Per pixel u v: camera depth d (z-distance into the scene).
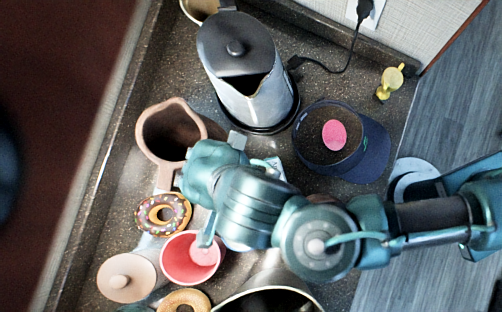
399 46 0.658
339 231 0.264
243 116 0.568
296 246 0.265
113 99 0.534
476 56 1.795
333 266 0.268
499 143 1.858
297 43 0.669
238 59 0.438
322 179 0.694
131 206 0.598
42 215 0.091
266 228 0.285
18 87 0.073
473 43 1.786
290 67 0.629
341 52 0.695
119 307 0.599
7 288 0.087
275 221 0.289
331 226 0.263
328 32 0.653
